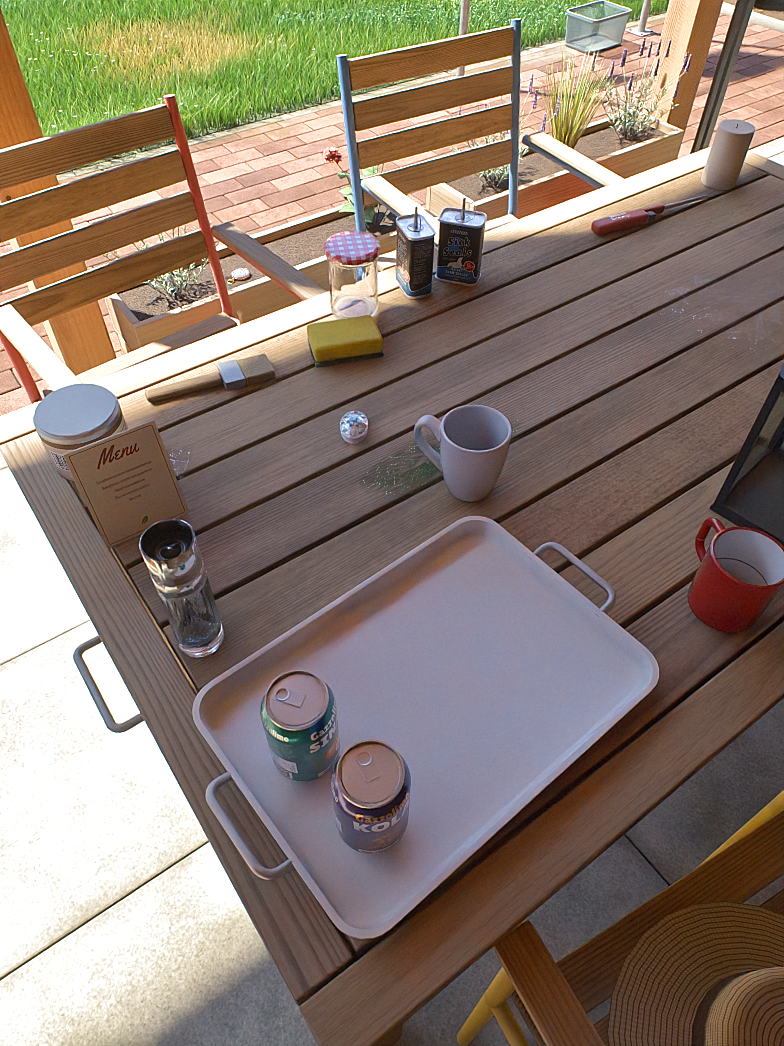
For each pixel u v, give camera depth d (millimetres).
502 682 782
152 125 1453
